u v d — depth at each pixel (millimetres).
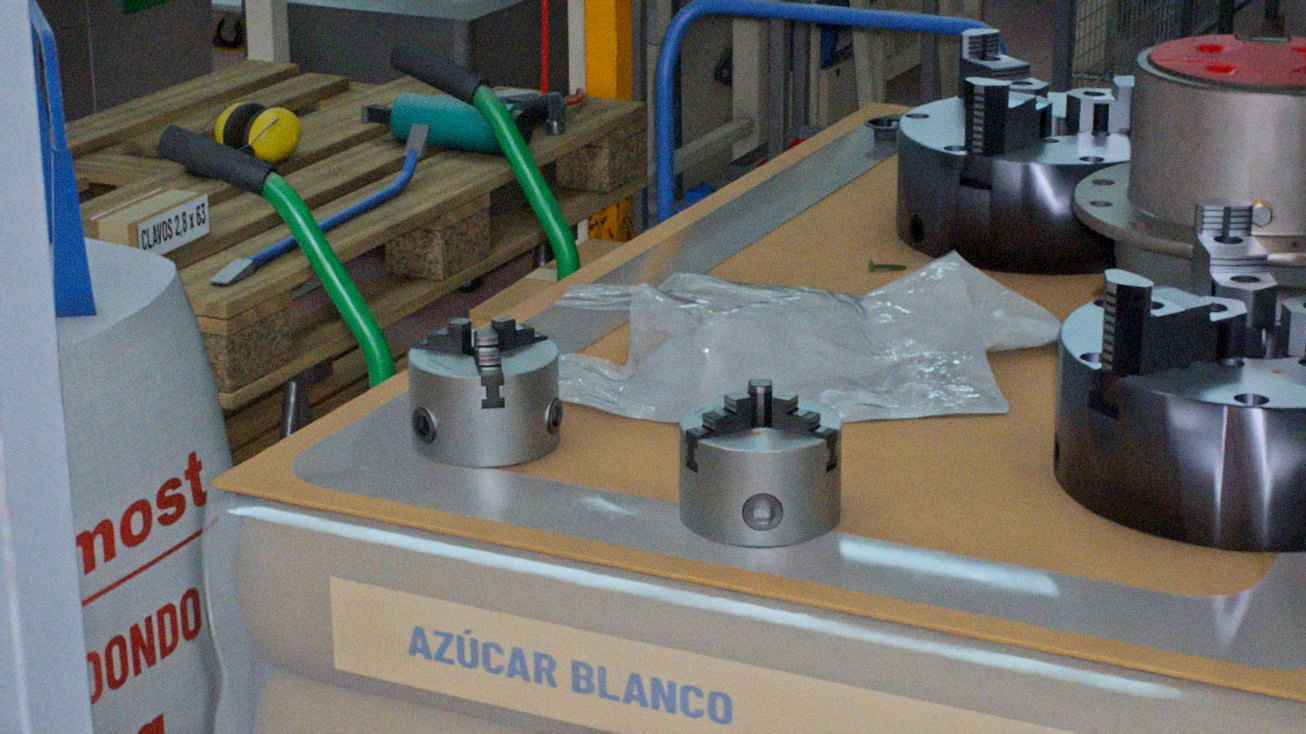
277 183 2450
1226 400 1538
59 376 860
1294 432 1529
